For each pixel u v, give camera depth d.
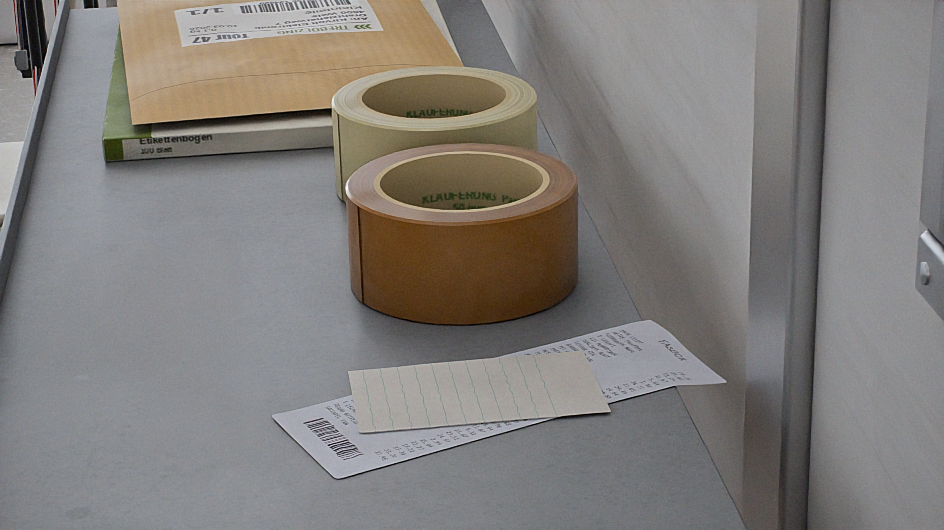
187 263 0.971
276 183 1.073
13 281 0.956
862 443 0.697
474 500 0.748
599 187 1.192
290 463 0.778
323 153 1.116
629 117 1.082
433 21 1.291
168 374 0.856
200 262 0.972
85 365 0.866
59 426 0.813
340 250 0.982
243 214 1.031
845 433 0.717
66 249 0.992
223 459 0.783
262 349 0.877
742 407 0.870
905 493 0.654
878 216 0.661
